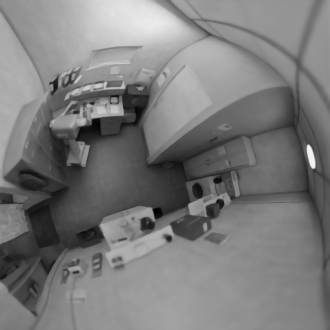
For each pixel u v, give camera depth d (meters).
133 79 1.169
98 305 0.383
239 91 0.569
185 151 2.144
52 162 0.891
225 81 0.601
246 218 1.232
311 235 0.353
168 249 1.091
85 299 0.393
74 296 0.364
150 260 0.952
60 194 1.470
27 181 0.333
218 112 0.858
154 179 2.644
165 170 2.822
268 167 1.663
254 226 0.989
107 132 1.871
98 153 1.939
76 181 1.684
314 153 0.374
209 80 0.712
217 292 0.455
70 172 1.603
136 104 1.630
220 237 1.030
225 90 0.662
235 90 0.591
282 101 0.410
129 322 0.297
